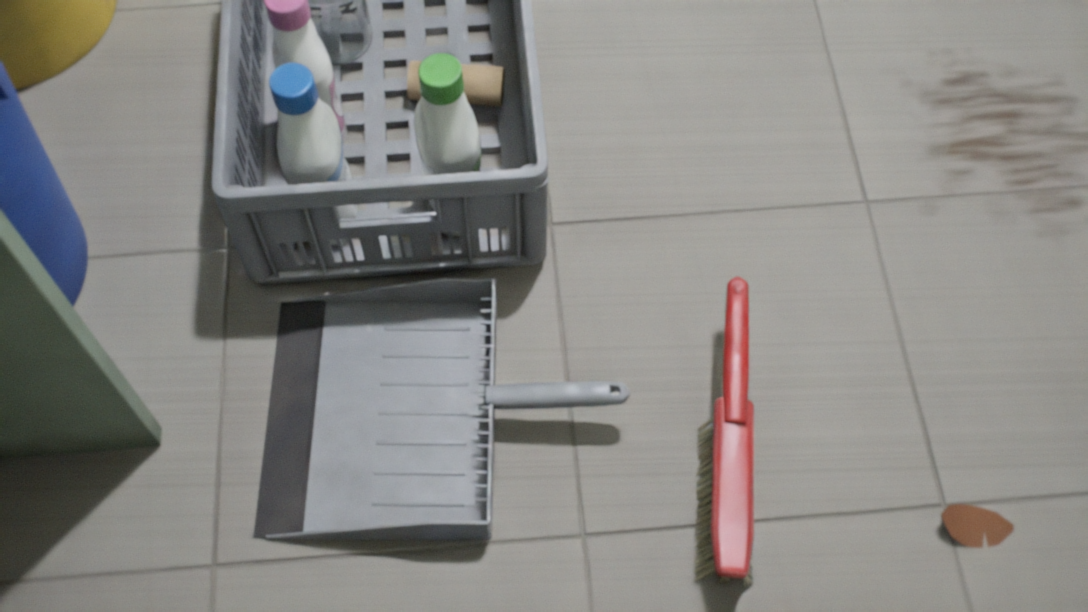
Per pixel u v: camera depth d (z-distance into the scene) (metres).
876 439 1.113
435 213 1.104
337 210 1.084
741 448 1.043
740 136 1.278
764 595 1.044
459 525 1.029
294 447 1.104
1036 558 1.060
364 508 1.077
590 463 1.102
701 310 1.178
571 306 1.180
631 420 1.122
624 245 1.214
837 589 1.046
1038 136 1.278
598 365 1.150
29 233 1.054
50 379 0.965
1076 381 1.141
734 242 1.216
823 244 1.214
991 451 1.108
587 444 1.111
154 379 1.143
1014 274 1.198
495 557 1.061
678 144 1.274
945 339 1.163
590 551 1.062
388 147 1.257
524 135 1.263
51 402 1.004
